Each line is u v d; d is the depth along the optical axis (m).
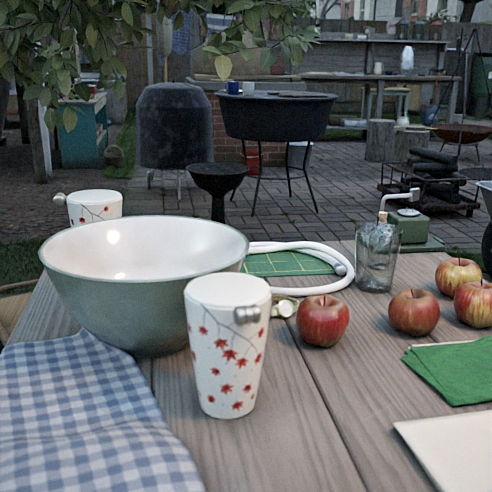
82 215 0.910
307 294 0.902
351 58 8.089
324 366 0.706
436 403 0.635
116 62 1.716
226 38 1.701
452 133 6.409
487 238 3.105
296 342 0.769
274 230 3.920
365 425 0.595
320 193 4.991
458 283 0.877
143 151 4.560
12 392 0.633
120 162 5.892
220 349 0.561
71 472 0.484
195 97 4.473
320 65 8.052
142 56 10.846
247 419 0.601
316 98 3.894
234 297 0.556
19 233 3.760
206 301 0.550
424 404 0.633
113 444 0.520
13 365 0.688
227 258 0.791
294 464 0.536
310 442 0.567
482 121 10.851
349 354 0.735
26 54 1.886
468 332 0.799
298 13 2.370
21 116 7.188
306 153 4.254
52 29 1.761
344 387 0.662
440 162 4.371
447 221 4.210
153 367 0.701
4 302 2.467
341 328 0.731
